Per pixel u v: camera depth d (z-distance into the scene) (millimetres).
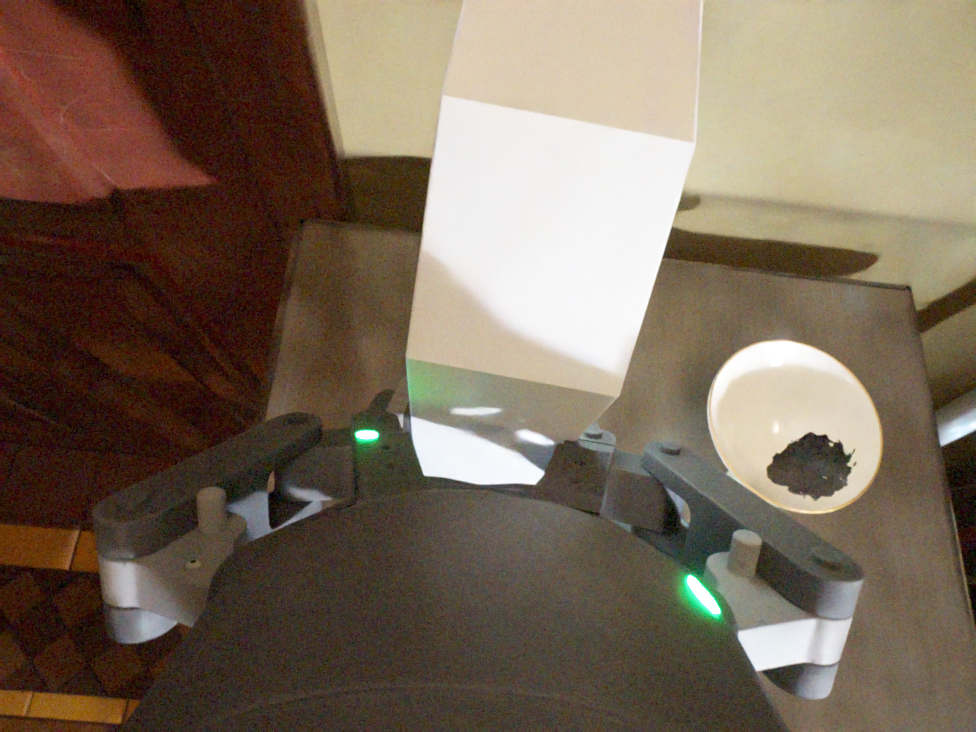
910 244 360
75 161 343
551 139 100
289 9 222
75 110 312
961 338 466
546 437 153
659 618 54
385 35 253
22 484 1163
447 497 66
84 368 741
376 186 348
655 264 107
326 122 278
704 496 129
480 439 165
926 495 314
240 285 482
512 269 109
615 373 116
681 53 105
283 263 431
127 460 1192
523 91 99
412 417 156
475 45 102
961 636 291
